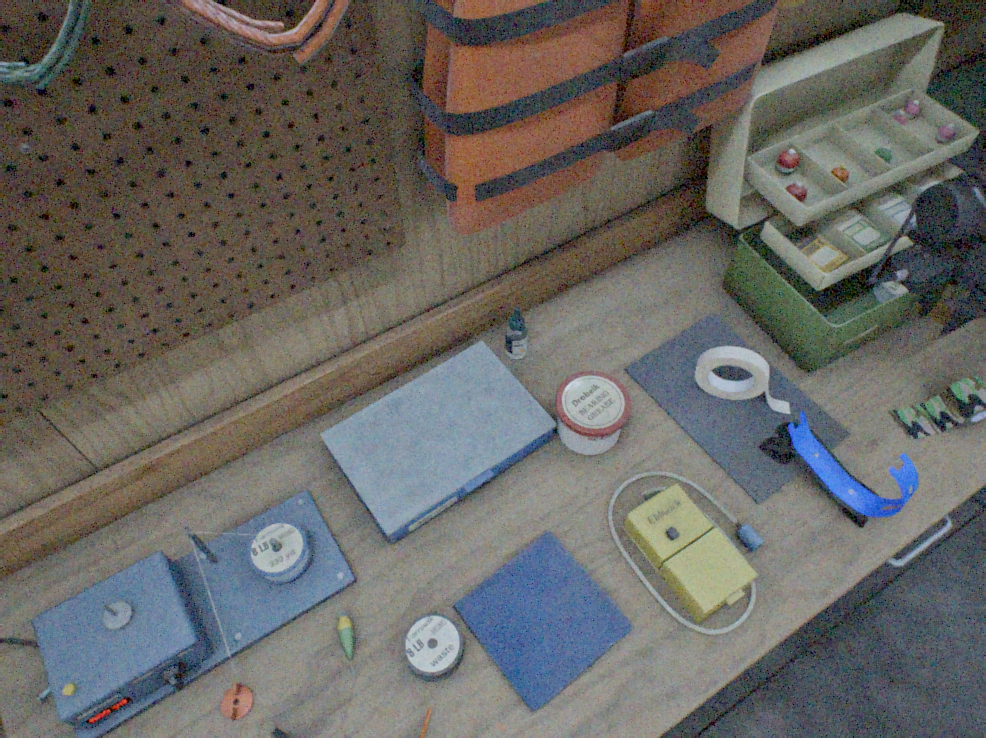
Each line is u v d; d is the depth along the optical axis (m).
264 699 0.858
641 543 0.941
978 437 1.051
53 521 0.917
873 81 1.182
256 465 1.031
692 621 0.906
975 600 1.818
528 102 0.729
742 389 1.062
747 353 1.011
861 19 1.179
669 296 1.203
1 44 0.532
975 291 0.849
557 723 0.842
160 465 0.954
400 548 0.961
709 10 0.790
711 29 0.805
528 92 0.725
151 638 0.826
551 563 0.940
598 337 1.156
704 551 0.910
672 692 0.860
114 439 0.909
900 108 1.165
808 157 1.062
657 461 1.031
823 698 1.692
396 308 1.035
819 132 1.101
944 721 1.666
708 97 0.893
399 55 0.749
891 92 1.197
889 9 1.205
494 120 0.725
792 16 1.072
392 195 0.844
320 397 1.042
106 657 0.815
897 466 1.026
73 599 0.851
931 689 1.703
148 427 0.927
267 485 1.013
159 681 0.842
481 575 0.940
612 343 1.149
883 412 1.075
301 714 0.849
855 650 1.751
